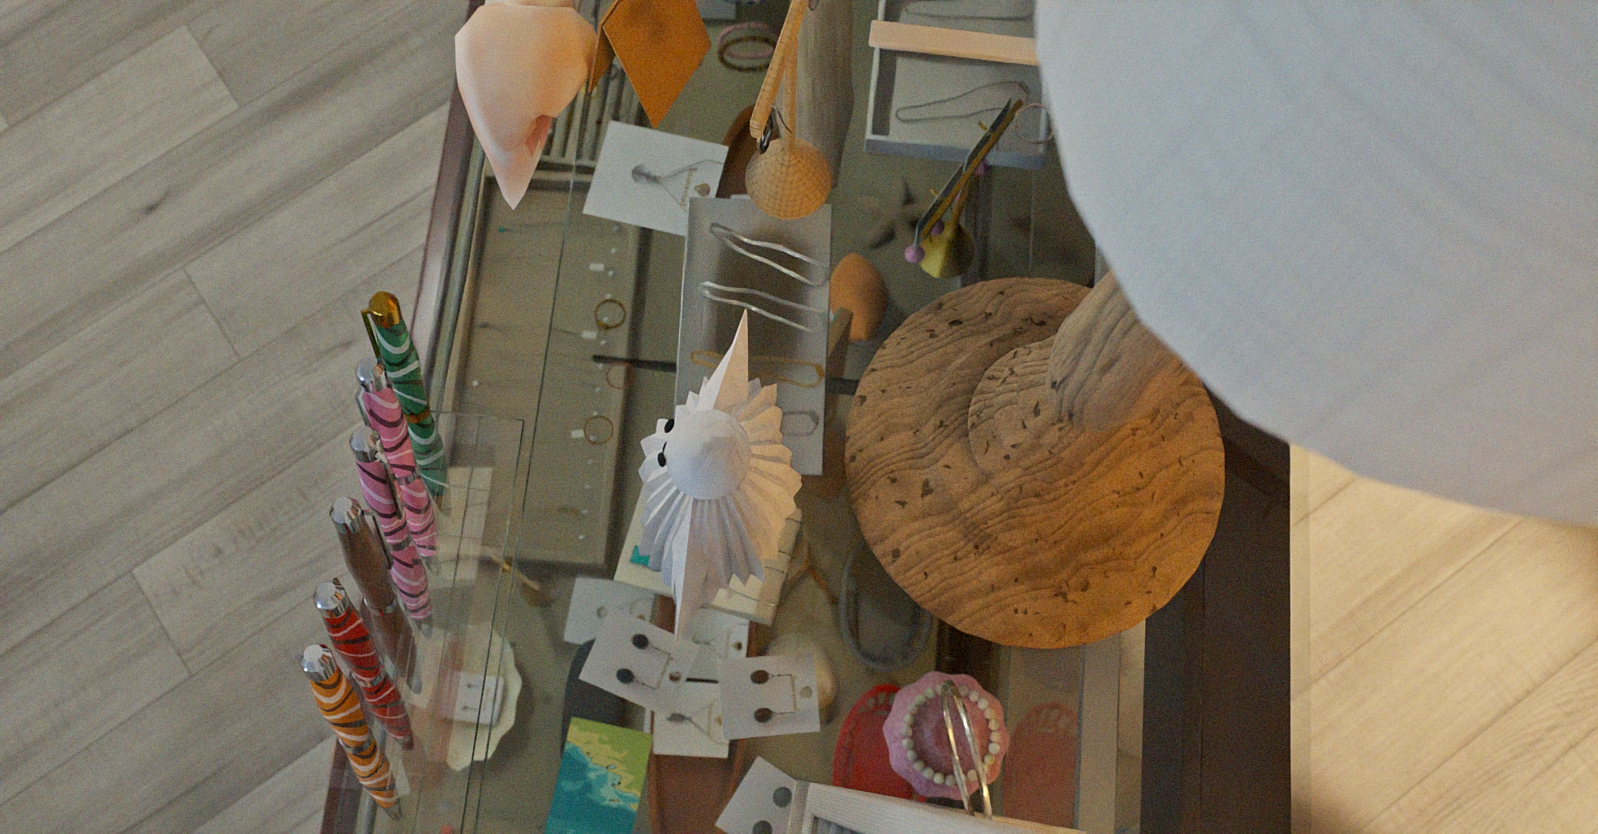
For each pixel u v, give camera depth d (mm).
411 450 475
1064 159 176
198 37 2070
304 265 1968
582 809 841
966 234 927
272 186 2002
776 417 525
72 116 2037
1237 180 137
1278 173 132
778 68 459
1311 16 118
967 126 958
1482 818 1745
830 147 937
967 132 956
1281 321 147
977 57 607
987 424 495
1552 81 103
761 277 928
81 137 2027
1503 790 1753
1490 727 1775
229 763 1783
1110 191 164
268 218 1989
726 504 481
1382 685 1791
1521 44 103
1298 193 131
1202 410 543
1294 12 119
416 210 1989
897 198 1568
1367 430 154
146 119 2034
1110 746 554
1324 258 135
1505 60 105
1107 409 403
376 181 2002
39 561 1857
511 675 1423
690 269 929
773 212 585
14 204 2000
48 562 1857
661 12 565
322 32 2069
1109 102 156
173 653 1822
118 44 2068
